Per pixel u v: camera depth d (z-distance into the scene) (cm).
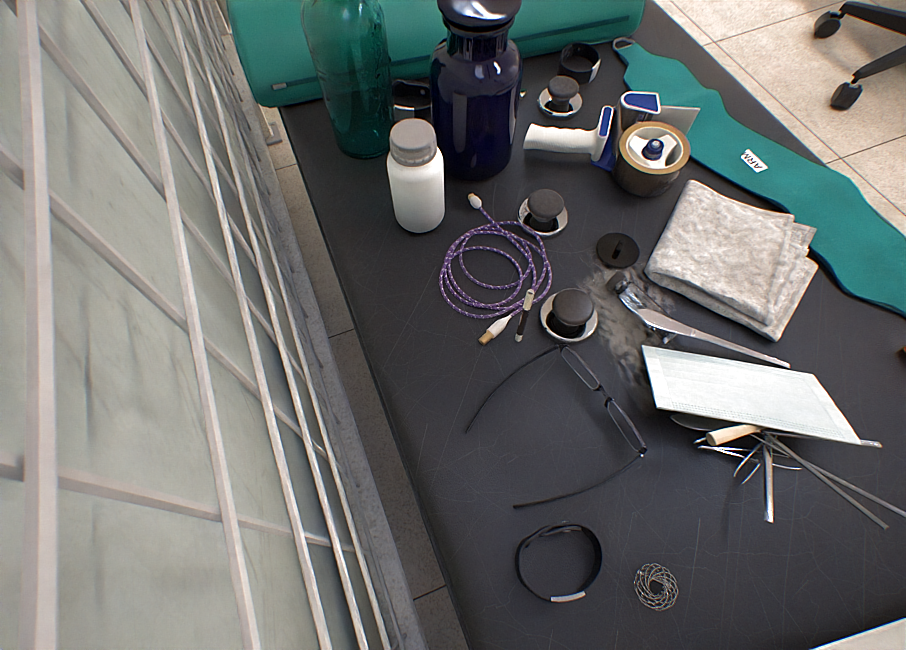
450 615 89.1
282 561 45.0
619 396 49.2
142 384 31.0
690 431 47.5
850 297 54.0
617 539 43.1
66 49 39.0
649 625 40.2
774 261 54.5
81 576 20.4
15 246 23.9
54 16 39.3
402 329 53.0
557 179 62.9
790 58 159.4
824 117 146.7
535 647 39.6
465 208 60.7
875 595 41.0
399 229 59.3
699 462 46.2
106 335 28.9
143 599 23.7
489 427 47.9
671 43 75.0
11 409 19.9
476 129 54.8
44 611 9.6
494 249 57.5
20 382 20.9
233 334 56.5
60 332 24.7
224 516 19.7
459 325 53.1
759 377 48.2
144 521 26.0
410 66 69.3
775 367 50.3
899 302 53.0
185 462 33.0
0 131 26.3
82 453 23.1
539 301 54.6
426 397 49.4
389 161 50.9
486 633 40.2
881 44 161.0
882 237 56.5
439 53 51.6
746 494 44.8
